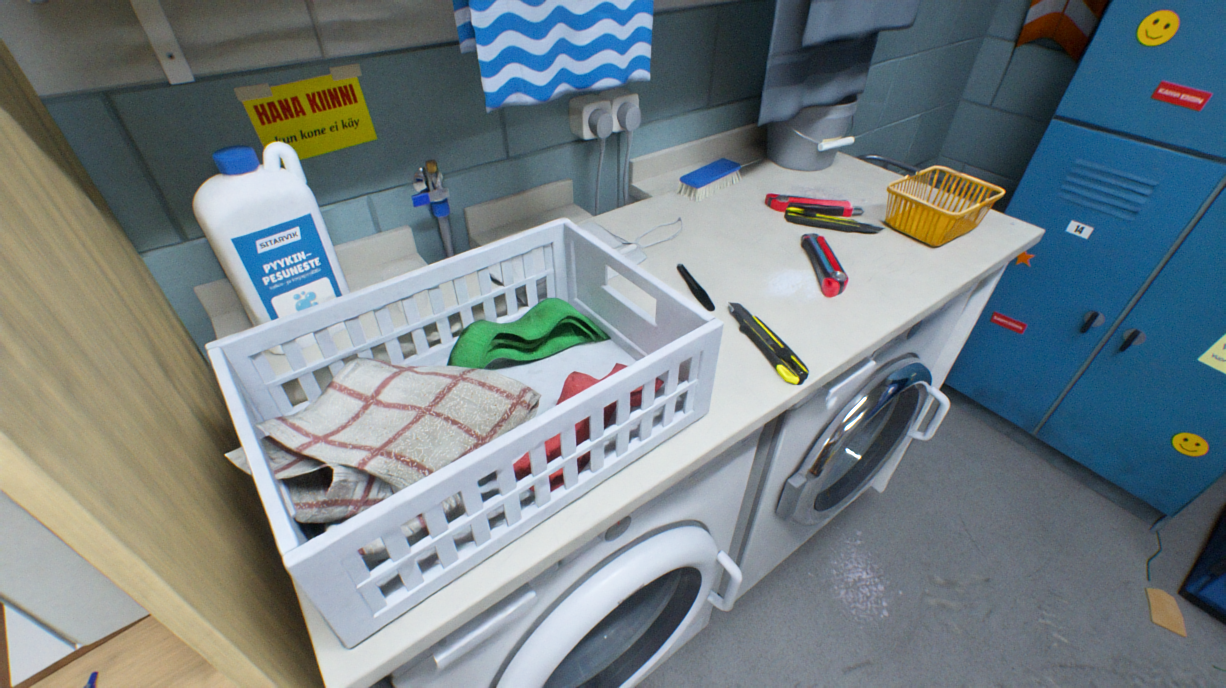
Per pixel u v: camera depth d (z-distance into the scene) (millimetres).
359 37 768
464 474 451
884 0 946
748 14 1164
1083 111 1308
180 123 701
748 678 1266
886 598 1409
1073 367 1535
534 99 664
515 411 590
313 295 750
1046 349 1573
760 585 1431
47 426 300
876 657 1303
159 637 619
